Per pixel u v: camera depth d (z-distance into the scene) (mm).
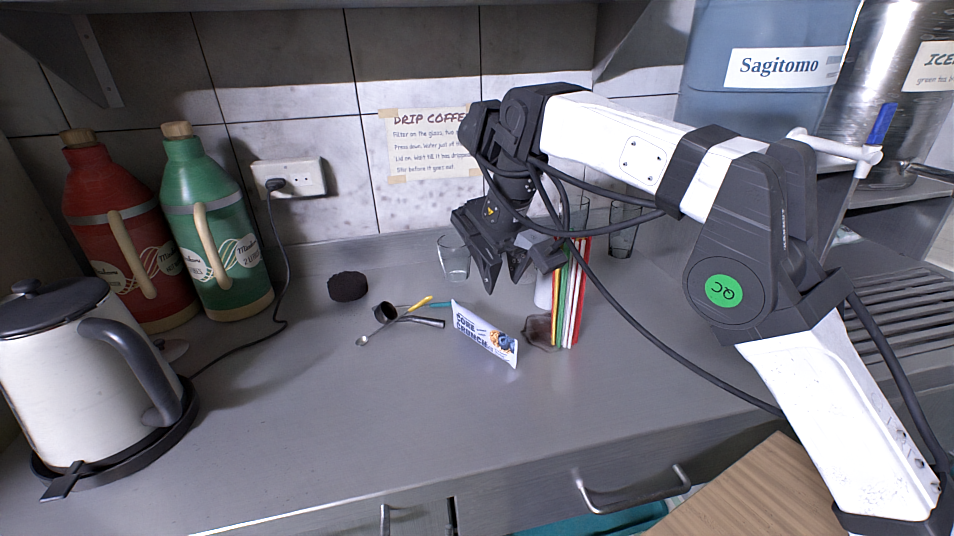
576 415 580
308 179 830
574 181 399
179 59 722
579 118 376
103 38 687
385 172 891
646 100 947
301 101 794
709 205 304
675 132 327
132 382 513
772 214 267
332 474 513
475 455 530
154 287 735
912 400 303
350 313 813
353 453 538
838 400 287
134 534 457
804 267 312
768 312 284
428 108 849
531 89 407
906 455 281
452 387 634
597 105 375
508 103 421
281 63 758
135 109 742
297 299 863
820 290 294
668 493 581
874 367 644
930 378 652
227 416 597
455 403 606
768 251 272
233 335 763
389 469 516
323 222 912
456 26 793
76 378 468
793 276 300
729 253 292
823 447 305
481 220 542
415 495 504
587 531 861
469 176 935
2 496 500
